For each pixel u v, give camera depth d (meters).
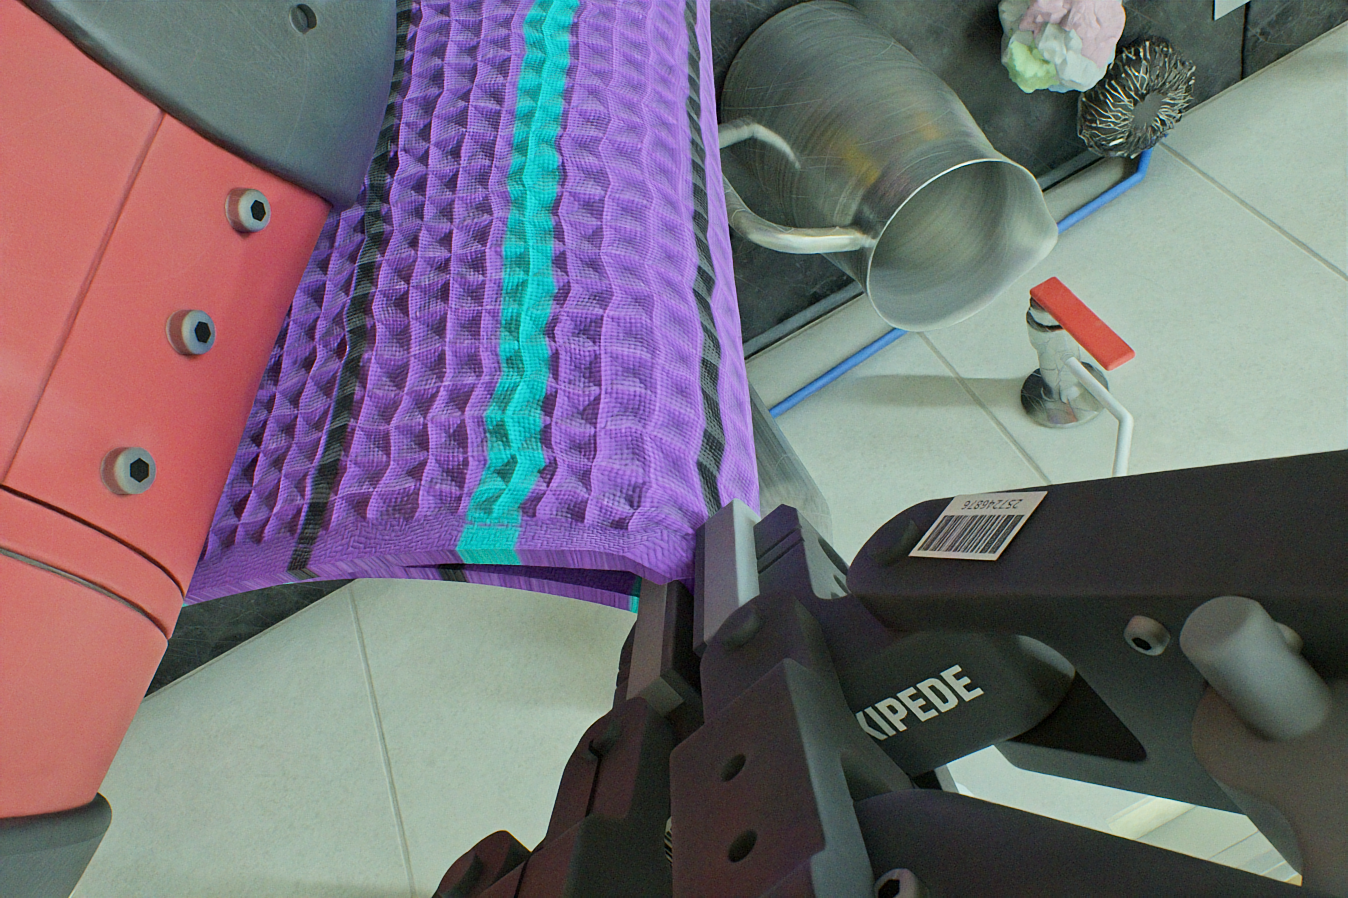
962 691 0.100
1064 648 0.083
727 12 0.569
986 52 0.646
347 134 0.178
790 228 0.488
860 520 0.636
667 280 0.185
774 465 0.536
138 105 0.147
